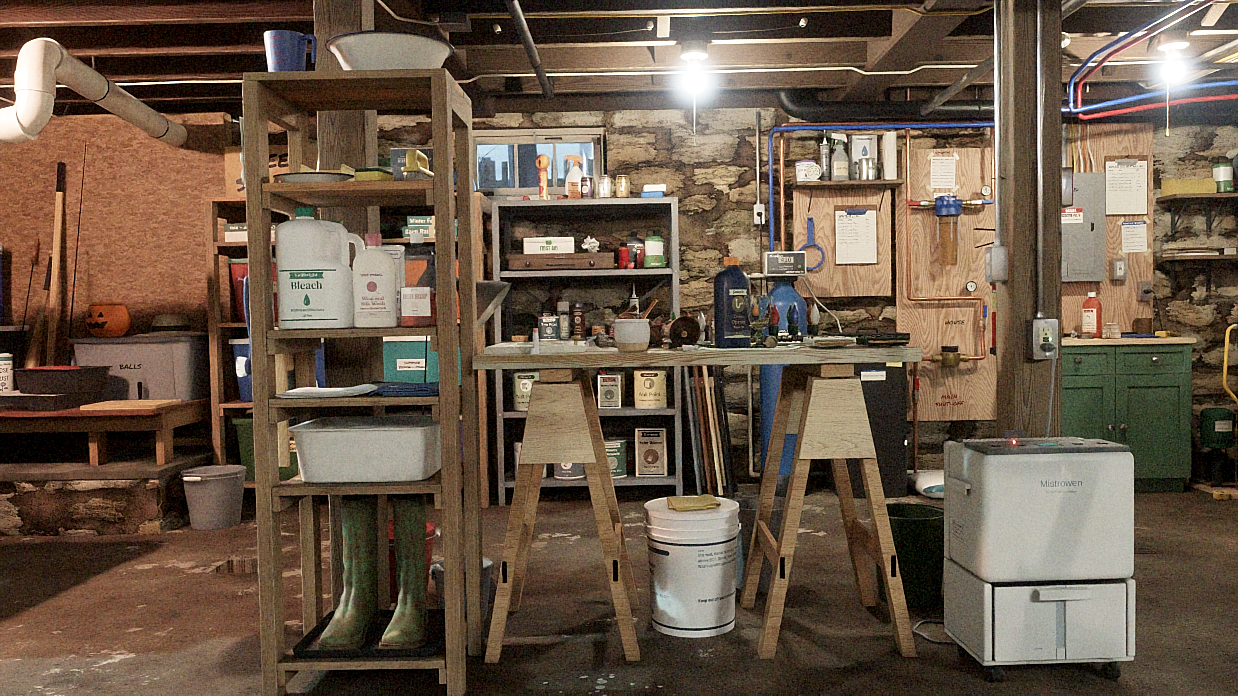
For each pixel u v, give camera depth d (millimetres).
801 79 4789
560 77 4800
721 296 2777
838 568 3589
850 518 3117
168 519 4437
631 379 5360
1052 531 2431
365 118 2812
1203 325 5299
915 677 2521
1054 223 2798
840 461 3110
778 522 3268
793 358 2601
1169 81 4646
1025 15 2775
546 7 3531
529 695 2449
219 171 5118
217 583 3539
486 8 3533
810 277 5243
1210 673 2512
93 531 4368
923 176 5215
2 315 5171
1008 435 2682
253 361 2399
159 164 5120
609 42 3965
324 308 2409
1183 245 5288
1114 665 2474
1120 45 4356
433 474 2570
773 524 3264
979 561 2457
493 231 4819
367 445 2447
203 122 5109
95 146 5119
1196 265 5288
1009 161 2820
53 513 4373
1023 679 2495
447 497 2408
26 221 5139
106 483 4348
